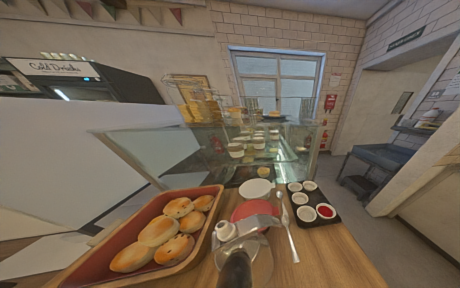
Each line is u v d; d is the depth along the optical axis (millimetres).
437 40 963
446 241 775
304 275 236
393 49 1264
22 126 380
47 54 1017
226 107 1854
